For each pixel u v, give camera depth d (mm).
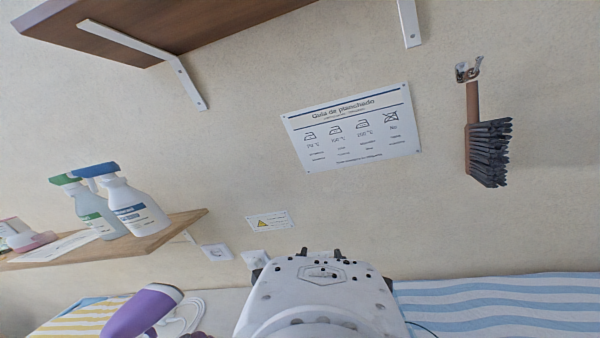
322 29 335
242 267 629
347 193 465
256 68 374
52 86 444
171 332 547
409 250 514
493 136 323
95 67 413
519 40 308
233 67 378
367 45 336
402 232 492
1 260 512
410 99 360
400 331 92
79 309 736
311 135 413
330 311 88
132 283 753
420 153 403
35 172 566
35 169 561
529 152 376
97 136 486
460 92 348
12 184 600
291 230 536
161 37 312
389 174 431
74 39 272
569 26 294
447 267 522
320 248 551
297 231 535
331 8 321
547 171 386
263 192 494
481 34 311
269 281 133
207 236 588
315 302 107
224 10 286
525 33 304
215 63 379
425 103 363
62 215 633
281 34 345
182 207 551
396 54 336
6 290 917
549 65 317
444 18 308
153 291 412
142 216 417
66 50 405
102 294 818
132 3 236
